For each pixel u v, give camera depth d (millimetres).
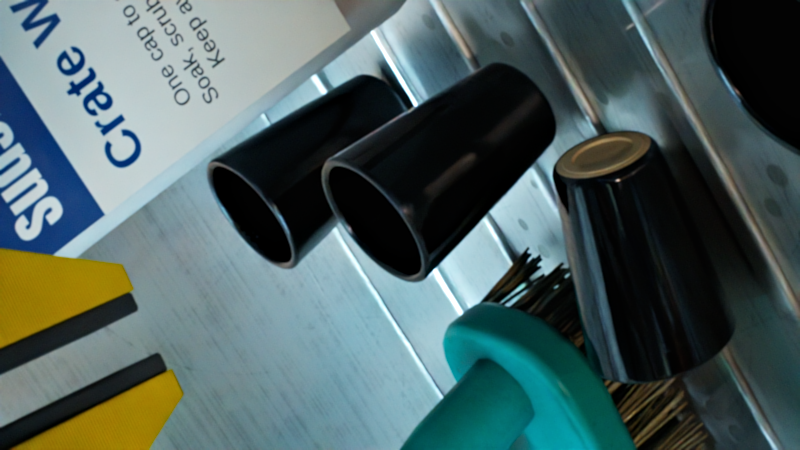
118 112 508
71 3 500
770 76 366
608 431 572
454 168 524
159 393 180
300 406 719
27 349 170
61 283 175
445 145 526
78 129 502
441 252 527
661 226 505
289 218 588
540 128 542
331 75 655
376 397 735
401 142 525
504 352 573
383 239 553
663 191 505
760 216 508
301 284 718
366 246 552
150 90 512
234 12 523
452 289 686
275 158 592
